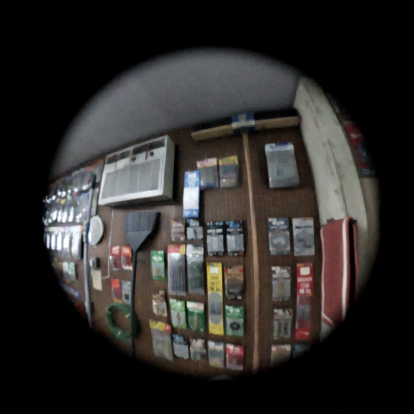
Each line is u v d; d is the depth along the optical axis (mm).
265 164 788
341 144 470
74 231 1149
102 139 1025
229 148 865
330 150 489
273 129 809
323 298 465
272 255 701
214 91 717
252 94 732
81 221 1169
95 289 991
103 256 1011
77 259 1113
